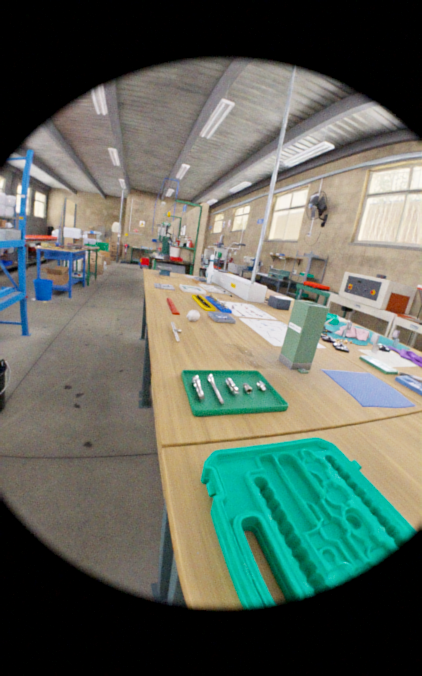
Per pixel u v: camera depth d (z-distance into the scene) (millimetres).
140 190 12345
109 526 864
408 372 854
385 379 748
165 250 6654
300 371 685
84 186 12808
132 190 12224
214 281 2482
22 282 2125
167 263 4289
